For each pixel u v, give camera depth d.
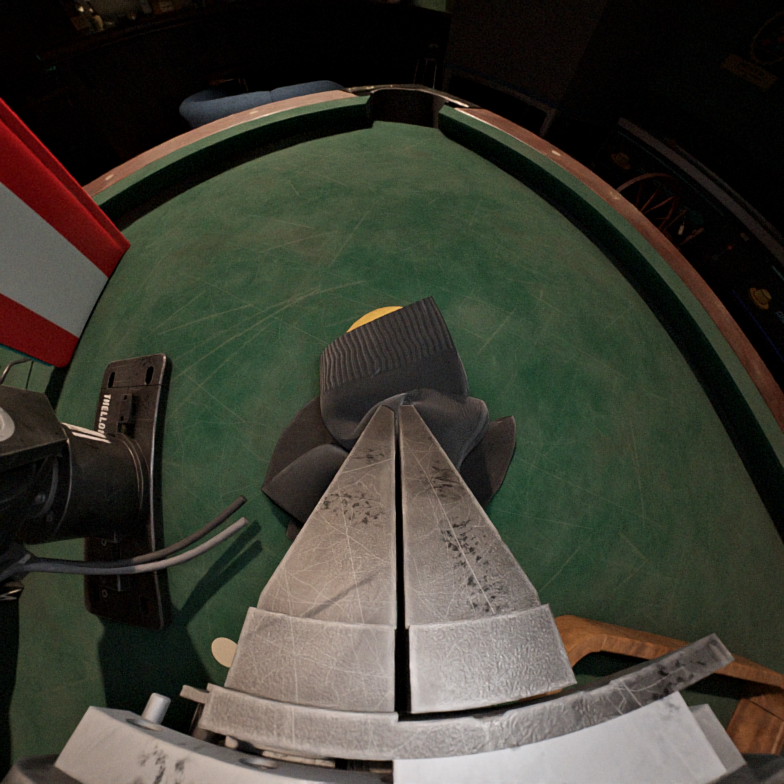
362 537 0.052
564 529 0.138
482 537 0.050
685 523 0.136
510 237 0.223
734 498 0.143
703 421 0.172
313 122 0.284
